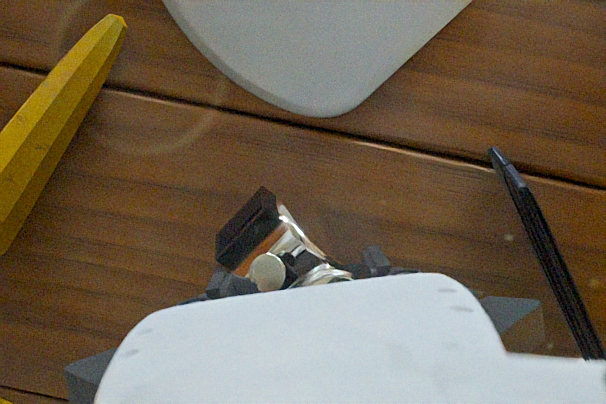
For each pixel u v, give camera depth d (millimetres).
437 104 301
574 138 300
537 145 302
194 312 208
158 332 193
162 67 307
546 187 306
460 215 313
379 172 311
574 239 311
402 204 314
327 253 277
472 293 239
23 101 316
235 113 313
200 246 327
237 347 104
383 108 304
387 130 306
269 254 271
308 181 314
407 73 299
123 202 324
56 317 342
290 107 304
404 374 93
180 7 297
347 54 297
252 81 303
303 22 295
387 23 292
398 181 311
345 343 102
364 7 291
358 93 300
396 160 309
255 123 310
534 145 302
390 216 315
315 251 274
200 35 300
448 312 177
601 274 314
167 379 102
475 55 295
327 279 279
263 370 92
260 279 272
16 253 335
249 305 203
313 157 312
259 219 278
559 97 296
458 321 170
